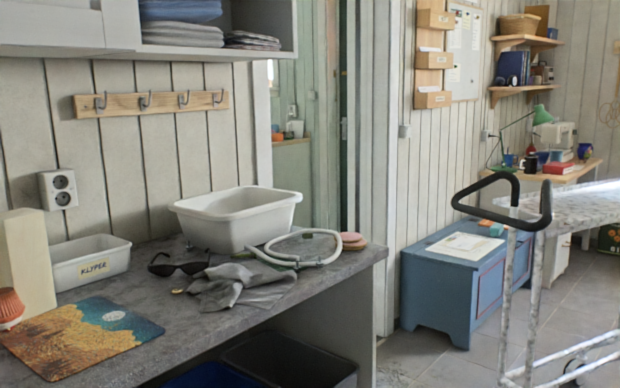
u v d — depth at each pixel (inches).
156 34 43.37
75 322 37.75
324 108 156.19
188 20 47.48
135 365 31.96
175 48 44.62
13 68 44.78
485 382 88.66
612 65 145.36
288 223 58.26
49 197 47.20
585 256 150.35
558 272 129.06
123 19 39.01
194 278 46.16
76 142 50.00
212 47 47.97
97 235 50.96
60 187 48.53
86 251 50.21
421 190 108.90
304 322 63.80
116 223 54.54
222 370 58.82
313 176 165.18
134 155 55.08
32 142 46.85
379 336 105.38
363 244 52.68
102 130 51.90
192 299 41.65
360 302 57.14
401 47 94.60
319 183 164.08
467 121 122.70
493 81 132.08
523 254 119.59
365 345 57.90
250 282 43.93
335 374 60.92
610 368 92.23
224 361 59.92
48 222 48.97
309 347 63.10
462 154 123.10
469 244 106.33
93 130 51.16
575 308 116.52
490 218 60.27
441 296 100.62
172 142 58.61
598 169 152.87
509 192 129.18
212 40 47.87
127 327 36.82
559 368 92.53
